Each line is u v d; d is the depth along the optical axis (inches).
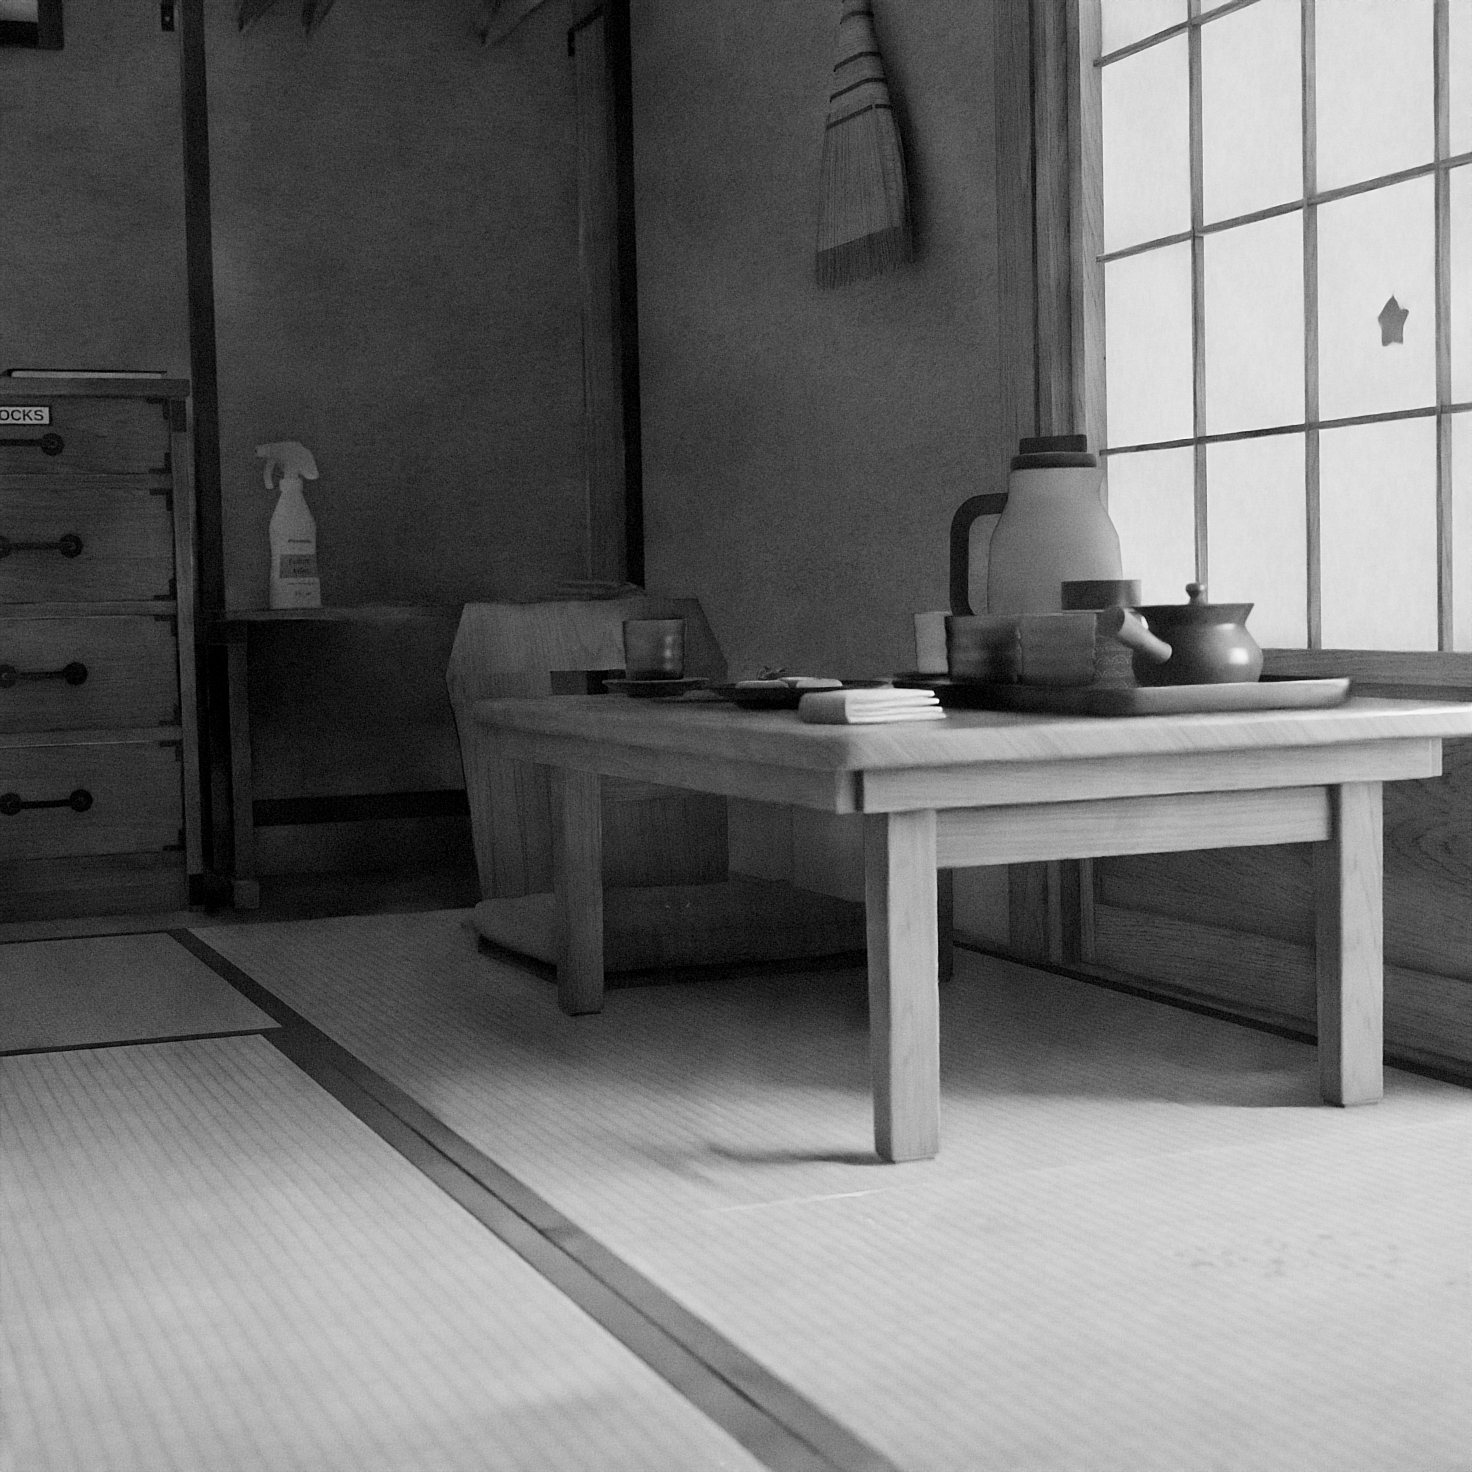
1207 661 77.84
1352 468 91.00
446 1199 69.55
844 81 121.58
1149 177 103.43
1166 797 75.78
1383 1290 58.42
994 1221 65.66
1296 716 74.48
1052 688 75.95
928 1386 52.13
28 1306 59.82
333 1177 72.57
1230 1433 48.80
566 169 160.90
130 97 150.53
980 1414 50.27
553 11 160.11
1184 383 101.56
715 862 126.28
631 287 152.62
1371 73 88.93
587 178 160.96
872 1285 59.85
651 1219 66.74
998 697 79.07
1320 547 93.10
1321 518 92.96
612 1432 49.72
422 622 158.69
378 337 156.82
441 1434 49.85
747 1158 73.74
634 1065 88.94
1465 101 84.11
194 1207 69.34
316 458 155.70
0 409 132.29
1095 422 107.37
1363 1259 61.14
